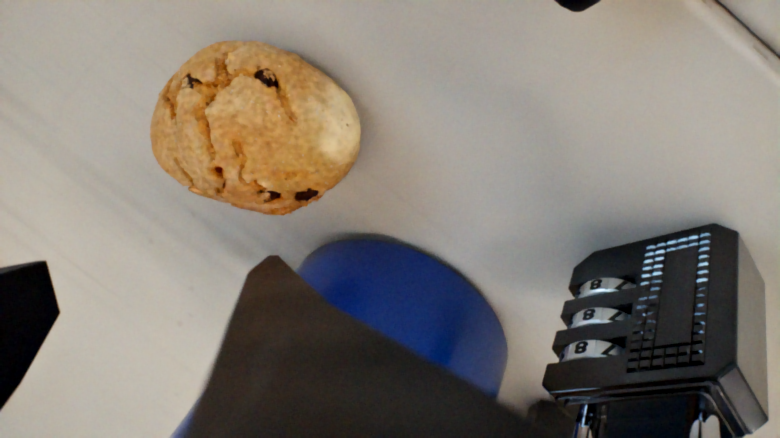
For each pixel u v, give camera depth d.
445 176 0.173
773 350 0.167
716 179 0.144
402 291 0.178
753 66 0.127
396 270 0.184
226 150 0.151
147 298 0.279
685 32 0.127
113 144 0.221
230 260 0.237
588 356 0.139
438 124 0.164
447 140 0.166
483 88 0.152
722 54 0.127
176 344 0.295
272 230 0.216
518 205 0.170
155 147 0.162
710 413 0.120
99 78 0.202
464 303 0.185
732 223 0.149
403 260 0.187
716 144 0.139
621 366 0.132
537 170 0.161
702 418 0.119
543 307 0.190
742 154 0.138
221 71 0.153
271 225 0.215
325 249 0.200
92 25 0.189
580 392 0.134
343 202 0.195
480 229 0.180
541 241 0.174
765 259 0.152
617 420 0.132
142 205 0.236
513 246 0.179
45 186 0.254
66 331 0.334
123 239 0.256
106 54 0.194
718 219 0.150
